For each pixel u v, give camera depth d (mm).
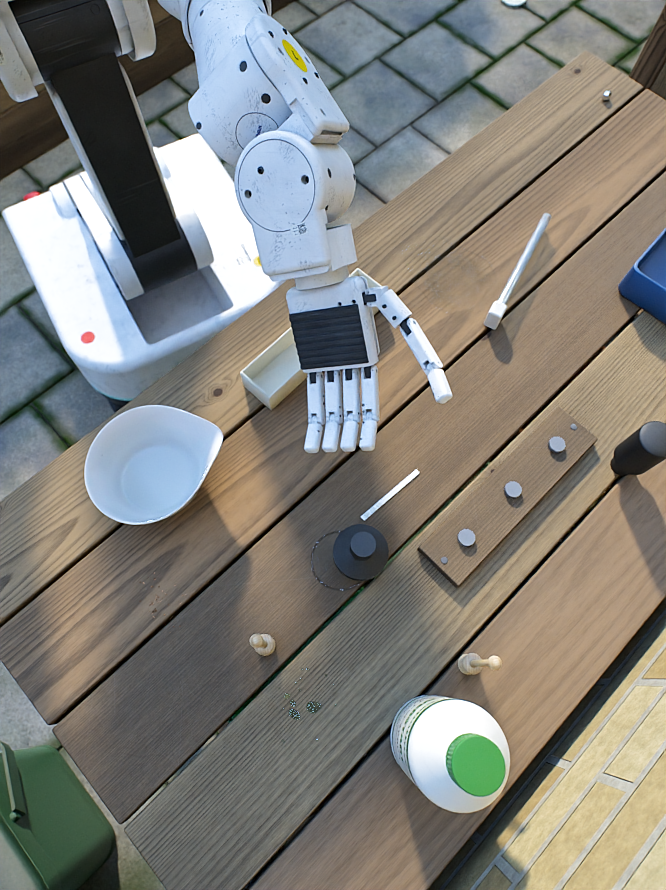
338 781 582
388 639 630
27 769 1128
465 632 634
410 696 610
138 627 632
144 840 562
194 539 667
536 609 643
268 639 604
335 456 705
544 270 806
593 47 2140
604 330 772
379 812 573
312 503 683
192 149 1438
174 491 670
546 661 624
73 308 1270
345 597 646
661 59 1078
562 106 918
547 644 631
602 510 685
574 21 2190
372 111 2013
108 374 1242
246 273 1308
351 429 585
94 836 1155
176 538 667
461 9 2205
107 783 579
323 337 575
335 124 502
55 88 846
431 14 2193
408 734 482
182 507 614
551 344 764
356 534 602
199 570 654
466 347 763
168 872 553
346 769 586
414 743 462
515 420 724
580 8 2220
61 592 644
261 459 702
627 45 2146
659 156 883
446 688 614
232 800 575
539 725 602
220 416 722
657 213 844
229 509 680
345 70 2082
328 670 619
